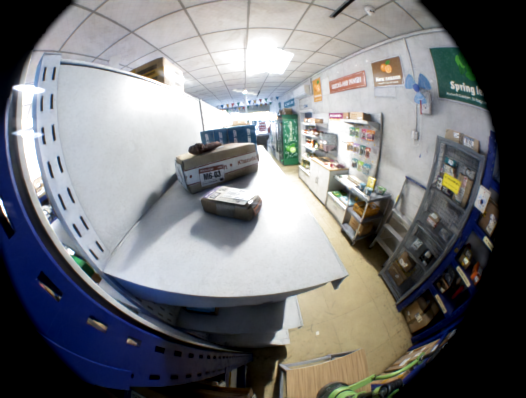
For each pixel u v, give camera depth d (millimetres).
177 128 522
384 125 1328
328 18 662
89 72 96
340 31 837
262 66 2481
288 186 360
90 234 134
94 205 158
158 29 716
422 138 714
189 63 1850
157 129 379
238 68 2517
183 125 581
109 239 180
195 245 207
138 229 246
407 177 1051
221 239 217
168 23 682
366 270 1300
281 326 269
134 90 246
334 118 2534
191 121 680
